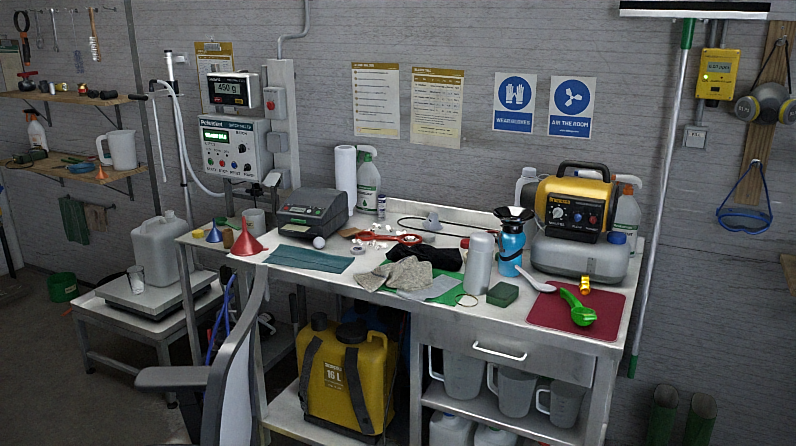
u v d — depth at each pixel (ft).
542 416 5.742
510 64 6.549
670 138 5.852
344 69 7.541
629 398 7.200
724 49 5.429
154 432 7.855
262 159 7.504
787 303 6.012
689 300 6.477
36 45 9.997
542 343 4.994
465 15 6.600
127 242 10.840
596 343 4.764
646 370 6.979
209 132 7.641
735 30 5.455
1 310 11.021
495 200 7.171
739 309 6.258
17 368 9.228
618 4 5.849
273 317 8.938
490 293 5.376
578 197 5.573
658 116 6.019
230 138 7.515
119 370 9.207
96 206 10.568
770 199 5.780
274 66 7.057
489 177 7.109
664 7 5.512
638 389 7.105
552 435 5.483
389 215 7.673
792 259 5.731
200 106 8.893
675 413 6.598
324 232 6.800
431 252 6.125
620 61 6.016
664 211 6.297
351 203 7.527
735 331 6.351
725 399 6.644
